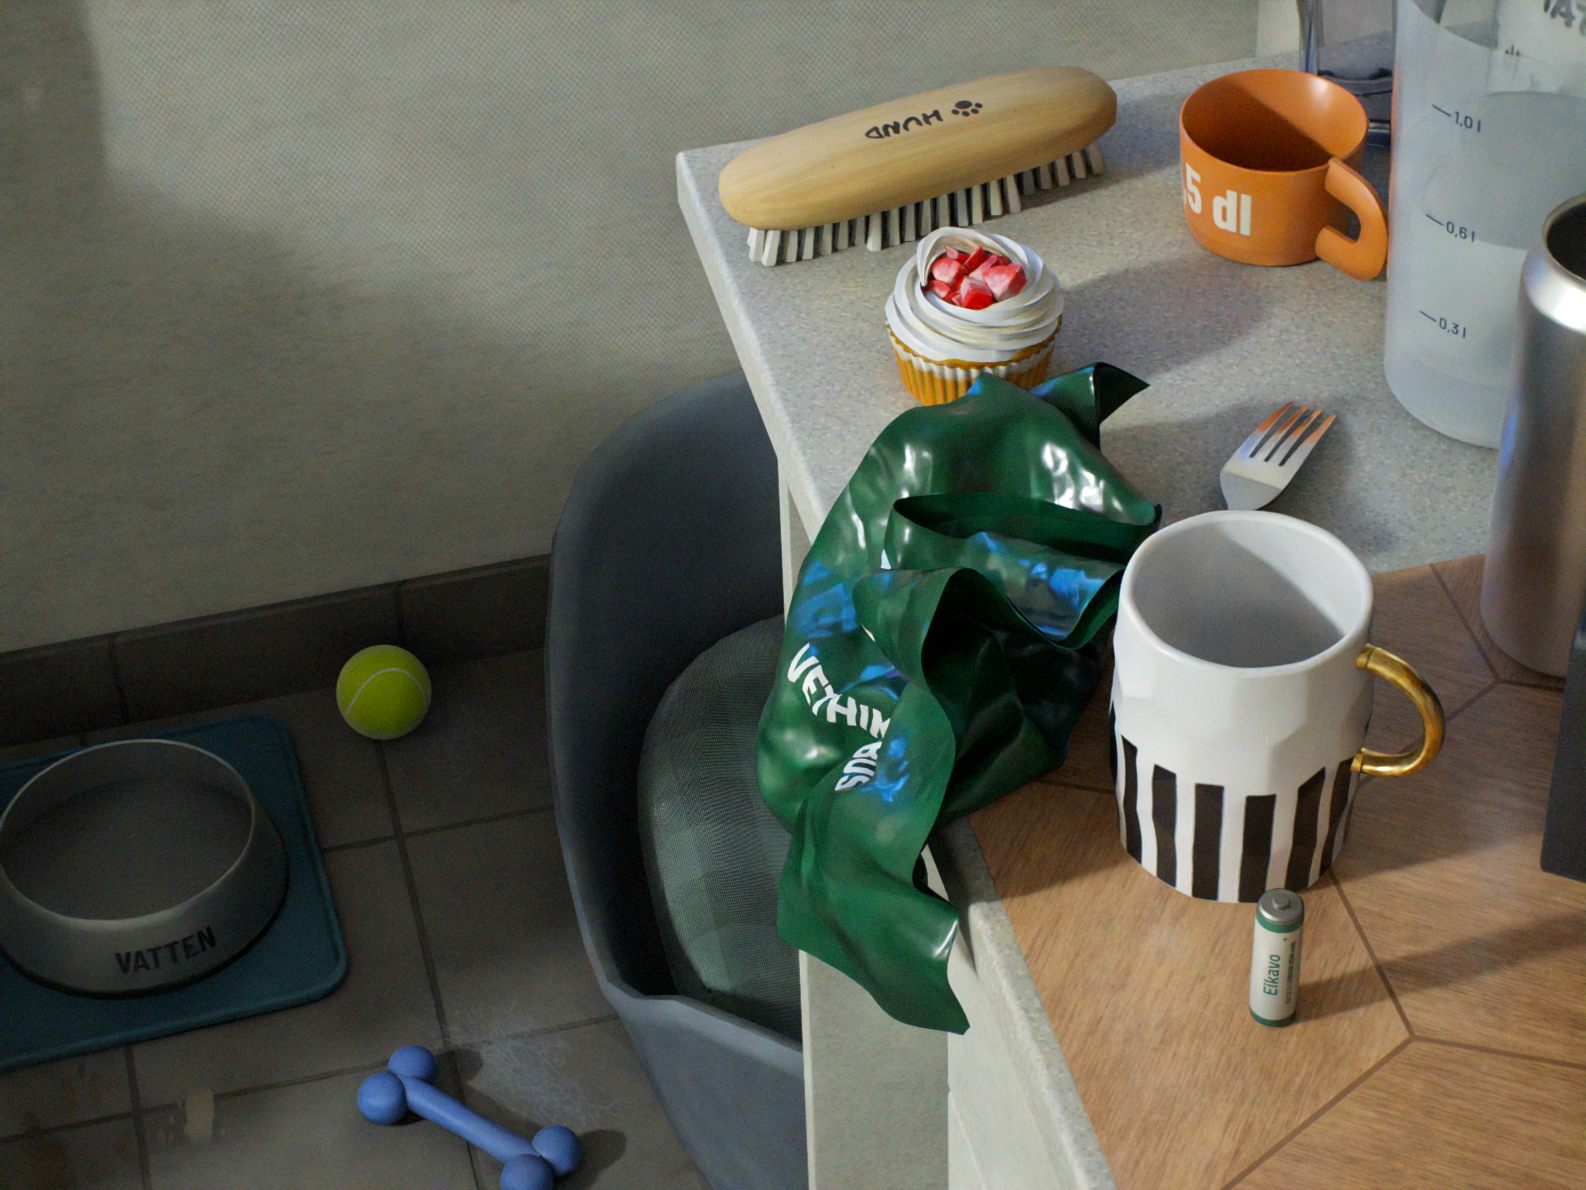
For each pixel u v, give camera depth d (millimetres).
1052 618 1202
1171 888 1192
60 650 2531
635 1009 2151
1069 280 1444
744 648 2501
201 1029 2368
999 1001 1172
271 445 2471
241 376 2429
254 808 2434
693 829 2366
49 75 2249
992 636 1221
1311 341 1410
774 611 2594
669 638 2546
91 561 2497
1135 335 1416
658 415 2462
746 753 2428
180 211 2335
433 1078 2306
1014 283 1359
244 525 2509
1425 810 1216
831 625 1296
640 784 2445
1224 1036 1143
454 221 2391
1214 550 1184
